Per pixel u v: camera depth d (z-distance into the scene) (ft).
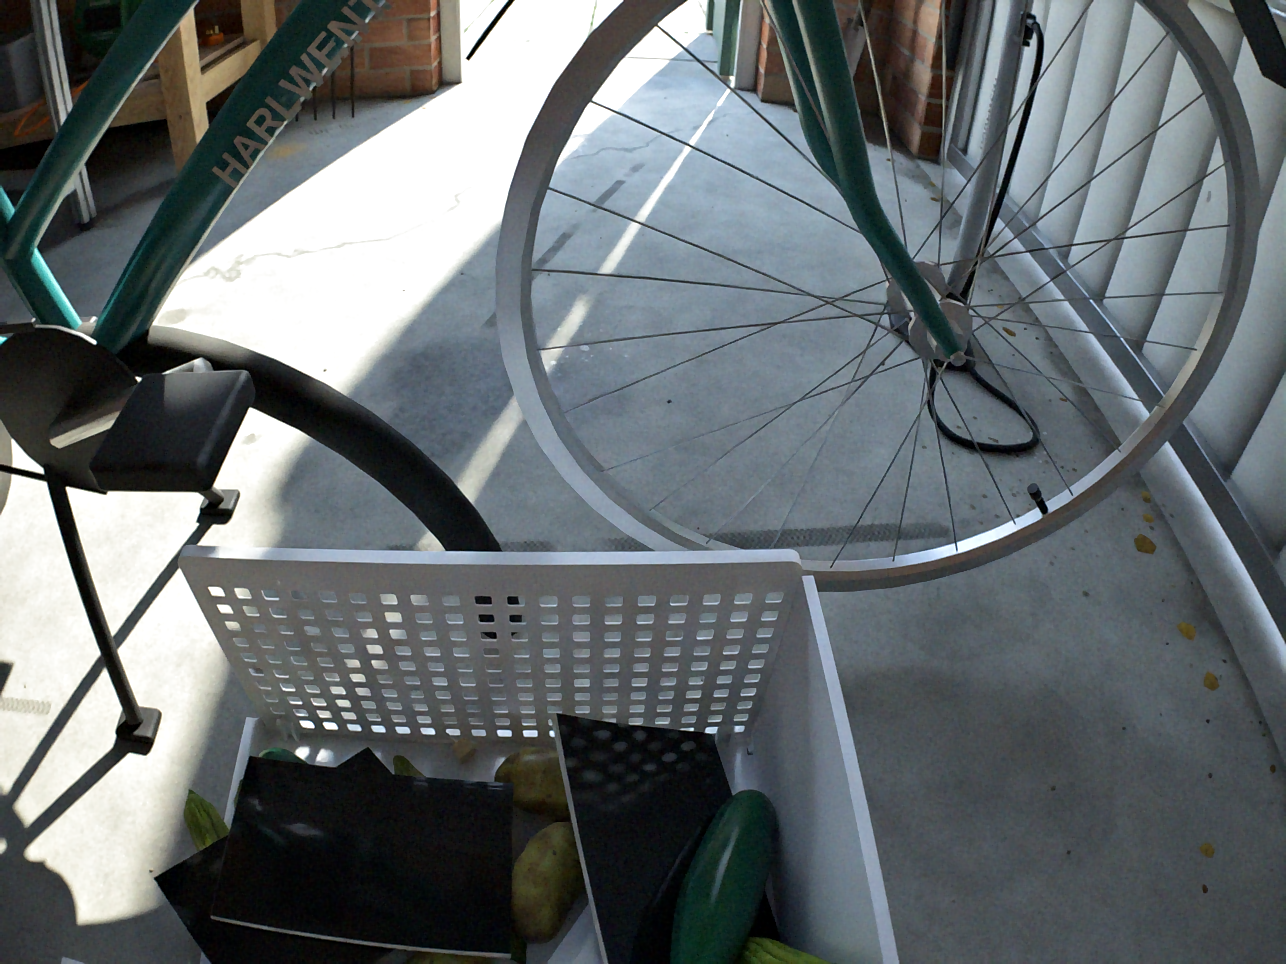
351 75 6.065
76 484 1.887
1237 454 2.877
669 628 1.864
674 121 6.276
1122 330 3.745
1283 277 2.507
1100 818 2.010
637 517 2.211
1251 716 2.237
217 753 2.085
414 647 1.874
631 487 3.042
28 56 4.735
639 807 1.871
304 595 2.568
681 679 2.009
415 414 3.309
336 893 1.591
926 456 3.252
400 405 3.350
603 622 1.836
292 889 1.572
